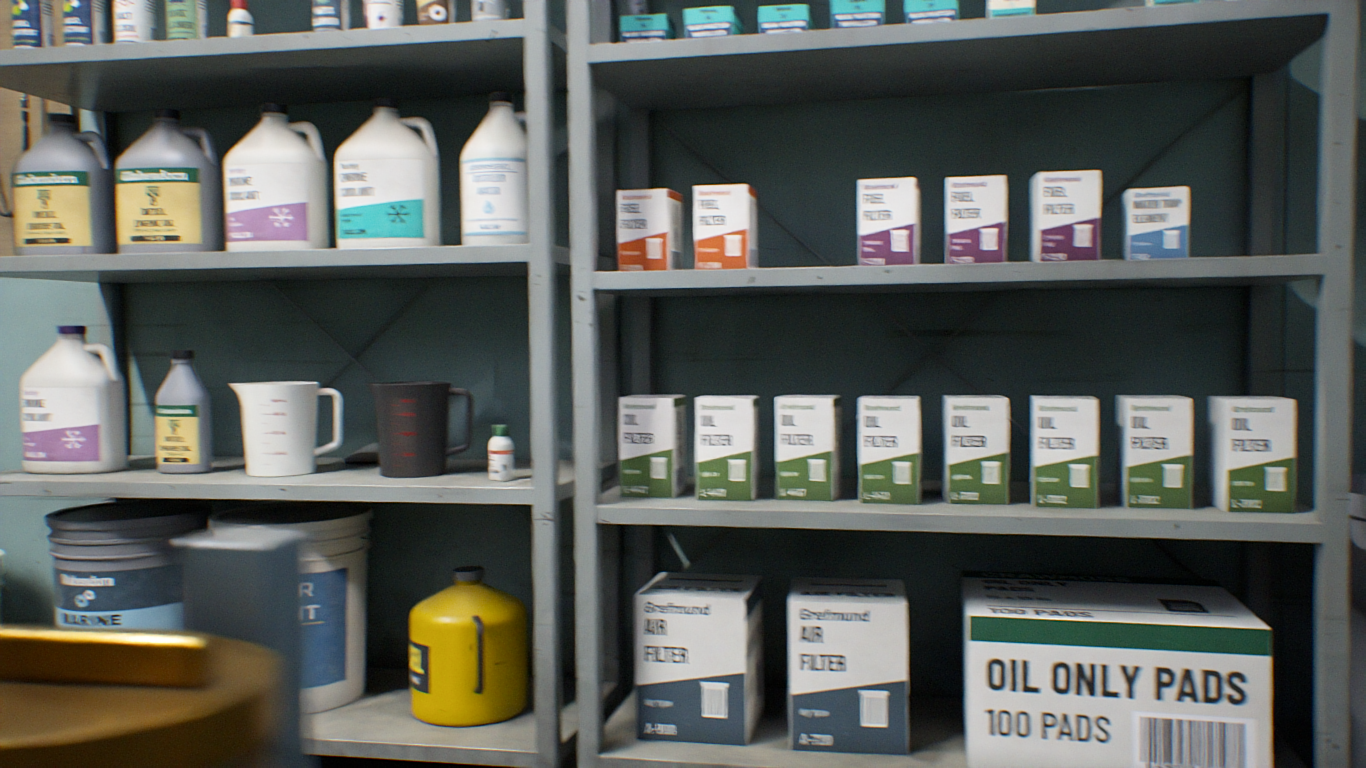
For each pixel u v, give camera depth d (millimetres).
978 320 2294
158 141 2275
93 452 2303
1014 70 2068
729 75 2075
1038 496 1935
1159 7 1783
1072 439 1917
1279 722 2213
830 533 2371
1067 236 1909
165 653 398
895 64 2007
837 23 1974
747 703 2060
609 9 2380
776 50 1904
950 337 2295
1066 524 1841
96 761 358
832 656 2012
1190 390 2219
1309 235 2167
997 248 1951
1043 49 1918
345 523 2277
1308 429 2181
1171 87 2205
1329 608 1767
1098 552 2265
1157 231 1902
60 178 2303
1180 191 1891
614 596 2429
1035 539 2289
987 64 2018
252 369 2623
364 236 2175
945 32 1848
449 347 2525
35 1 2288
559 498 2055
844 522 1912
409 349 2544
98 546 2292
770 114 2361
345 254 2075
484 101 2485
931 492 2130
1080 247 1906
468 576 2236
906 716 1999
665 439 2080
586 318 1986
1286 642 2204
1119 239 2234
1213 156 2195
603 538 2429
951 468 1977
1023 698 1902
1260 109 2139
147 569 2322
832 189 2341
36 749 352
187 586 487
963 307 2298
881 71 2059
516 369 2495
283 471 2226
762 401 2388
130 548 2304
